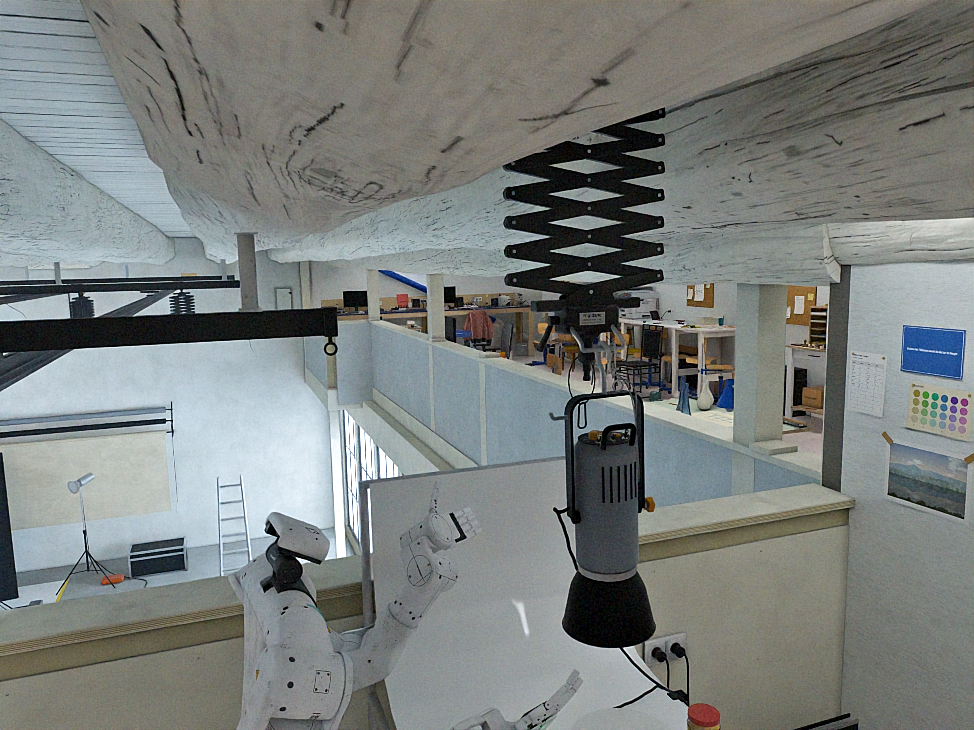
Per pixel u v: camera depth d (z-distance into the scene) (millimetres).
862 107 1144
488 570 2016
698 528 2339
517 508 2028
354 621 1994
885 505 2448
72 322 1213
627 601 1398
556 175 1384
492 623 2000
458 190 2984
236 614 1863
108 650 1789
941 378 2227
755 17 202
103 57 1975
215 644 1871
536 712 1317
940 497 2254
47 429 12372
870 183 1242
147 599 1887
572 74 273
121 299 12779
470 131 366
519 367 5903
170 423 13300
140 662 1813
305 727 1182
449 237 3479
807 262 2615
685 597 2377
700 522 2353
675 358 9843
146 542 12809
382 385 10764
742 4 198
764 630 2513
